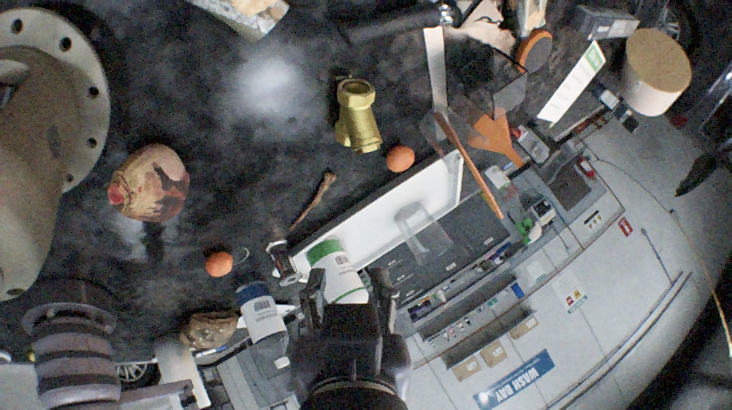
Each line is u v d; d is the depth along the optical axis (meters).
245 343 4.178
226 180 0.314
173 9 0.114
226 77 0.200
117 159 0.186
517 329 3.067
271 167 0.342
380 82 0.305
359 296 0.548
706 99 0.895
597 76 0.549
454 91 0.384
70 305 0.220
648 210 2.930
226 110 0.231
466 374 3.099
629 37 0.388
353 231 0.656
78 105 0.094
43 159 0.061
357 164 0.440
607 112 3.487
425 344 3.604
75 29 0.055
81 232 0.207
